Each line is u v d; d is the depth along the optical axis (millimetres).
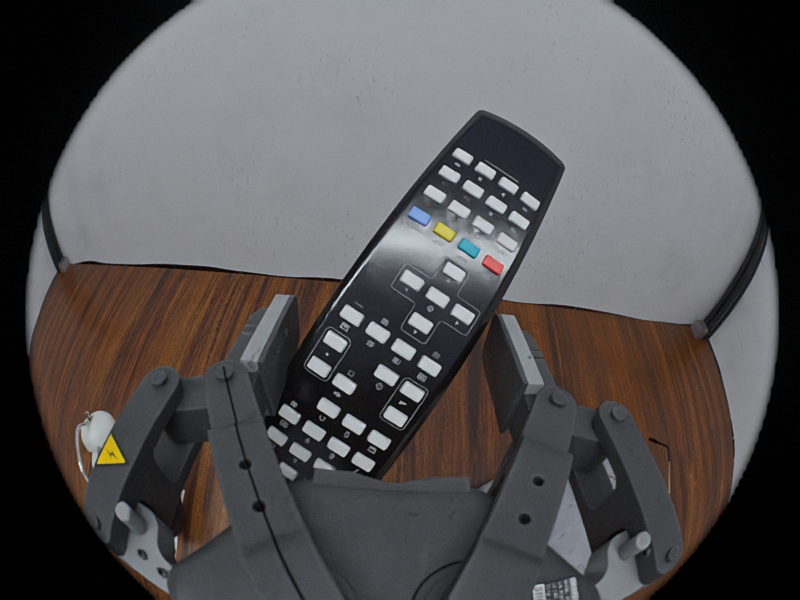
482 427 360
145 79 226
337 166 347
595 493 76
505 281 112
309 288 468
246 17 196
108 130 265
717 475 292
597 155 296
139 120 273
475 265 111
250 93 269
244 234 422
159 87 245
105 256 457
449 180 113
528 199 113
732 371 388
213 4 165
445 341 109
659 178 300
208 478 289
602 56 205
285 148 325
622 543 51
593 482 79
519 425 89
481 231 112
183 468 70
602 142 282
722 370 423
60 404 279
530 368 93
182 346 386
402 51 243
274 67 249
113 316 399
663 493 54
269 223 405
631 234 373
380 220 400
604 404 80
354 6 205
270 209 388
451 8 202
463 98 277
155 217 403
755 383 298
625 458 65
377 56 248
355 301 109
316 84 271
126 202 373
